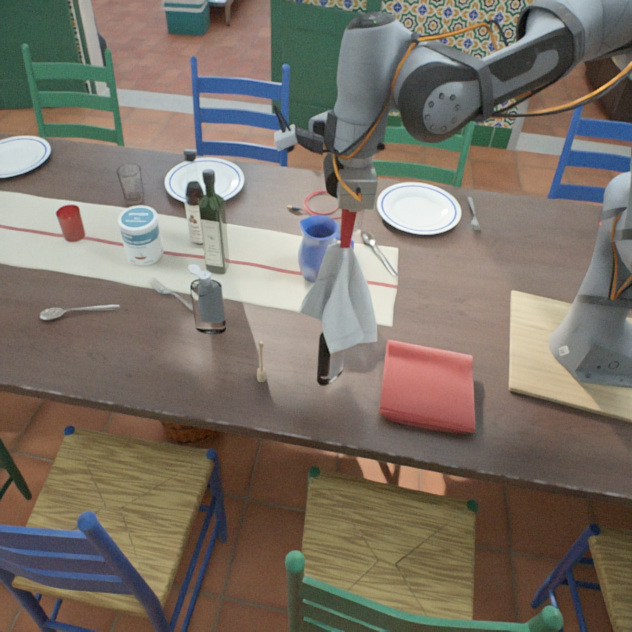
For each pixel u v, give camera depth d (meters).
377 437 1.105
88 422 2.021
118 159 1.843
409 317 1.347
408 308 1.370
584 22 0.734
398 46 0.775
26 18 3.421
